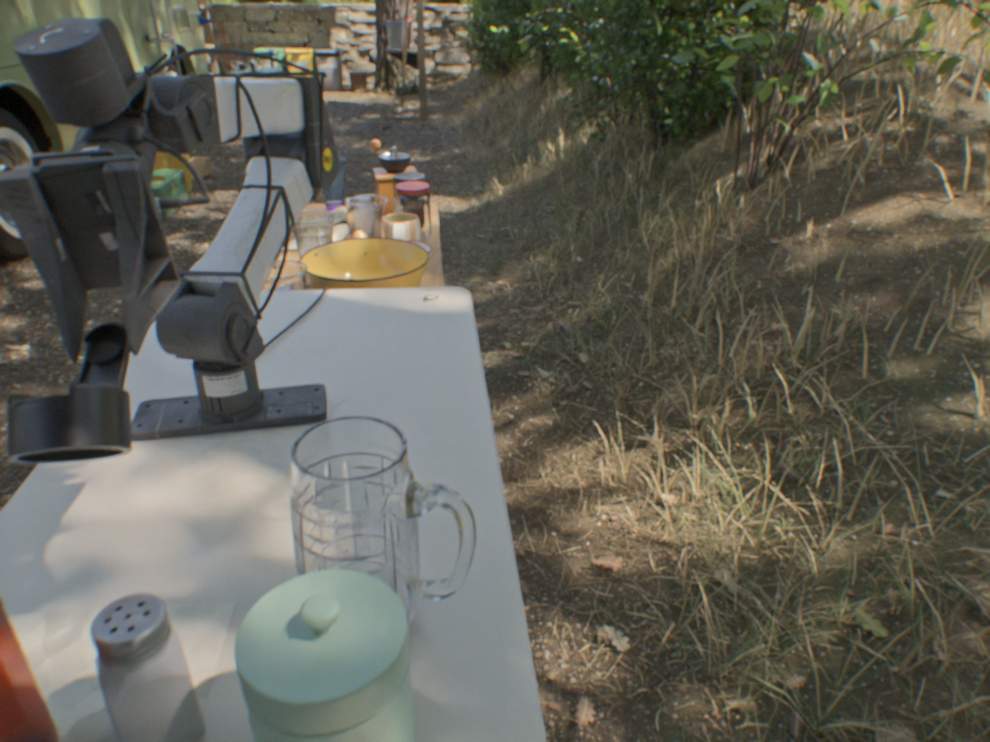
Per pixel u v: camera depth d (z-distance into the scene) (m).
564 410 2.016
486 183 4.356
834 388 1.606
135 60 4.346
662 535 1.510
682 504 1.555
